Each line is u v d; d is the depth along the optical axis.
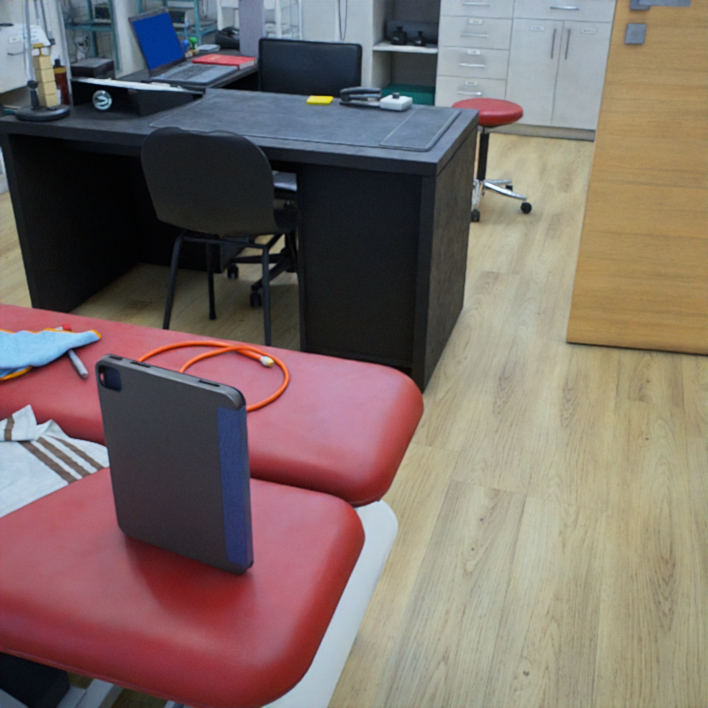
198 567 1.001
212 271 2.885
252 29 3.500
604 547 1.986
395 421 1.299
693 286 2.701
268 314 2.522
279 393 1.337
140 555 1.017
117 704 1.590
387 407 1.321
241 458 0.899
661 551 1.976
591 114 5.130
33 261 2.798
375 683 1.638
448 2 5.080
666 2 2.278
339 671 1.272
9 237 3.701
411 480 2.204
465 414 2.485
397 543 1.991
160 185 2.407
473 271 3.422
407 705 1.595
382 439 1.252
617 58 2.417
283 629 0.927
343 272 2.565
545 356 2.801
